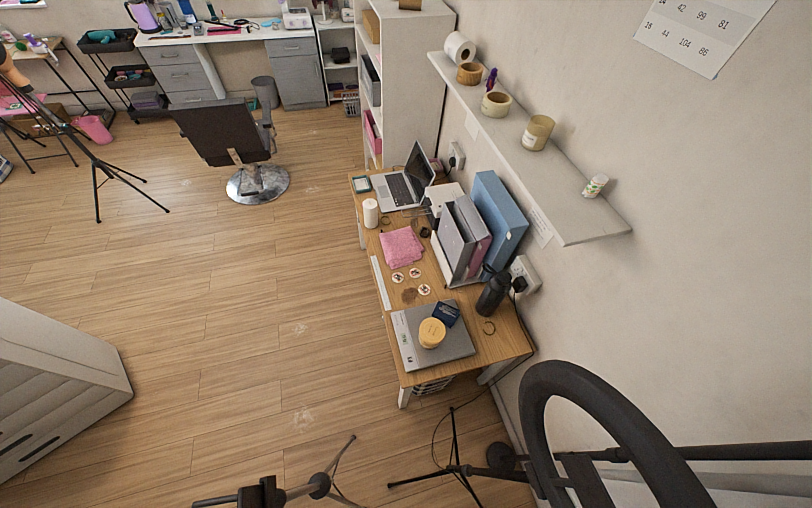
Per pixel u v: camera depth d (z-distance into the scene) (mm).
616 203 791
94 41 2835
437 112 1744
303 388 1828
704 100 570
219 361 1900
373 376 1883
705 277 625
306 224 2570
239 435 1678
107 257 2308
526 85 1035
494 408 1804
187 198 2691
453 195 1557
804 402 518
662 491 306
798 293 499
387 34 1359
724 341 615
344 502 1226
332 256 2391
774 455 475
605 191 816
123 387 1689
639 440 327
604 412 365
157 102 3261
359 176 1811
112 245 2373
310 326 2054
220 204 2664
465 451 1674
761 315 550
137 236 2432
